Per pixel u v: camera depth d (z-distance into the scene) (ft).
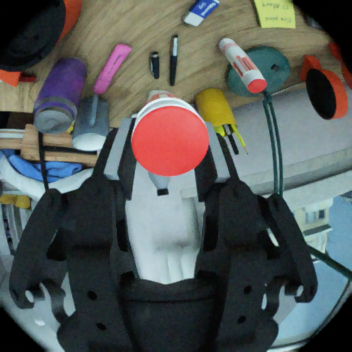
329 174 0.758
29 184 1.072
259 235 0.177
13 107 0.369
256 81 0.376
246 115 1.133
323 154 0.666
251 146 1.126
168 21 0.315
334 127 0.533
